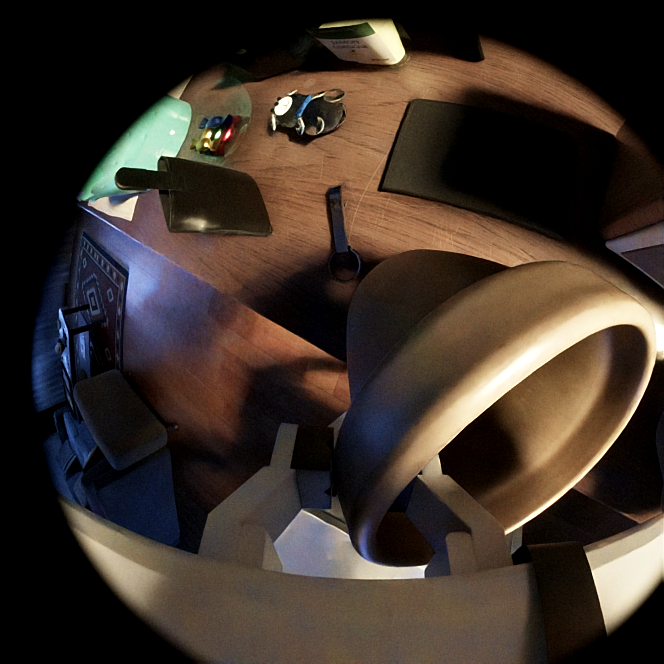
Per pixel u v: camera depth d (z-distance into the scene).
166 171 0.151
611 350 0.094
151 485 1.625
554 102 0.154
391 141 0.214
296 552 0.426
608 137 0.147
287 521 0.075
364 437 0.062
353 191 0.237
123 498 1.359
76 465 2.724
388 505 0.058
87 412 1.346
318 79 0.211
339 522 0.388
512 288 0.056
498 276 0.061
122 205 0.360
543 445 0.130
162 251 0.337
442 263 0.099
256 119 0.245
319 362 1.273
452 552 0.056
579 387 0.117
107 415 1.435
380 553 0.078
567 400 0.123
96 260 1.938
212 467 1.764
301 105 0.190
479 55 0.149
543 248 0.201
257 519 0.062
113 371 1.766
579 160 0.167
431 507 0.072
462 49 0.159
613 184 0.135
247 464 1.610
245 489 0.063
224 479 1.747
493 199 0.196
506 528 0.119
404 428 0.053
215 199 0.200
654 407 0.191
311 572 0.431
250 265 0.289
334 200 0.232
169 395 1.758
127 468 1.398
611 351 0.095
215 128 0.243
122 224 0.373
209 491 1.873
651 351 0.070
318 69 0.207
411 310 0.083
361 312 0.111
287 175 0.252
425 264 0.103
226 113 0.253
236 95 0.242
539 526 1.122
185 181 0.169
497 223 0.208
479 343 0.052
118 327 1.896
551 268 0.060
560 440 0.126
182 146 0.288
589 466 0.114
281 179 0.255
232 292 0.305
